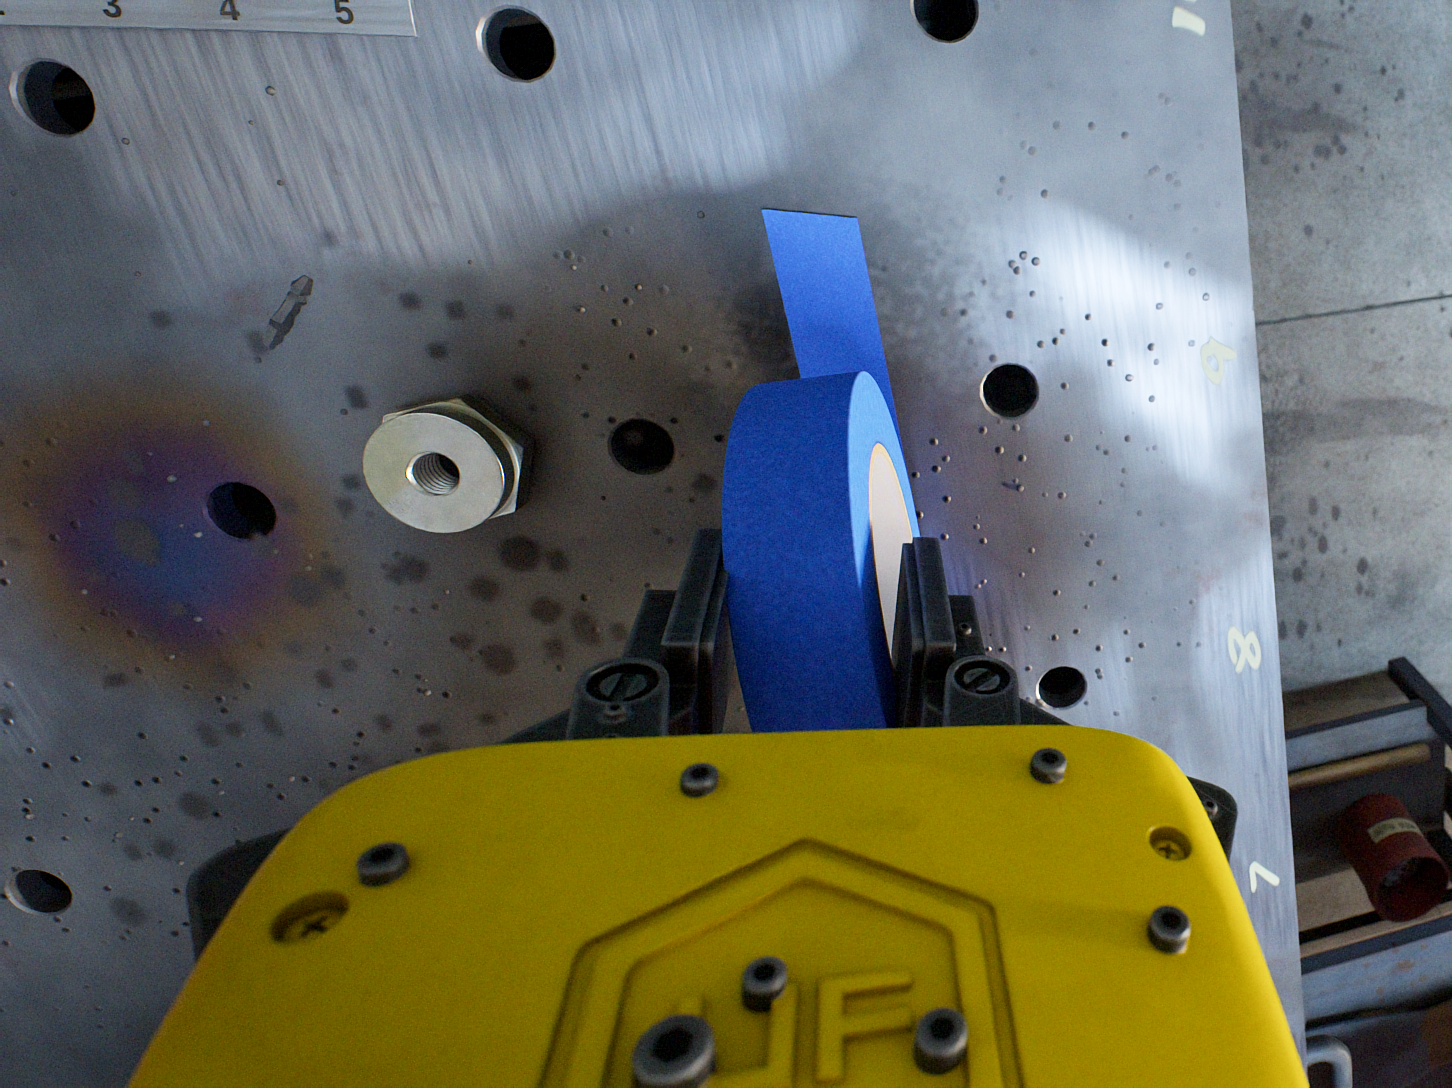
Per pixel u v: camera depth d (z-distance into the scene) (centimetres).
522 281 21.8
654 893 8.2
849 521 16.1
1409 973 93.2
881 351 24.2
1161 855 10.5
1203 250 25.6
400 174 20.4
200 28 18.3
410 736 24.6
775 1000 7.6
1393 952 91.5
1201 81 24.1
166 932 24.6
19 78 18.1
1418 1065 94.5
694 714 13.6
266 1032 6.5
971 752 11.0
